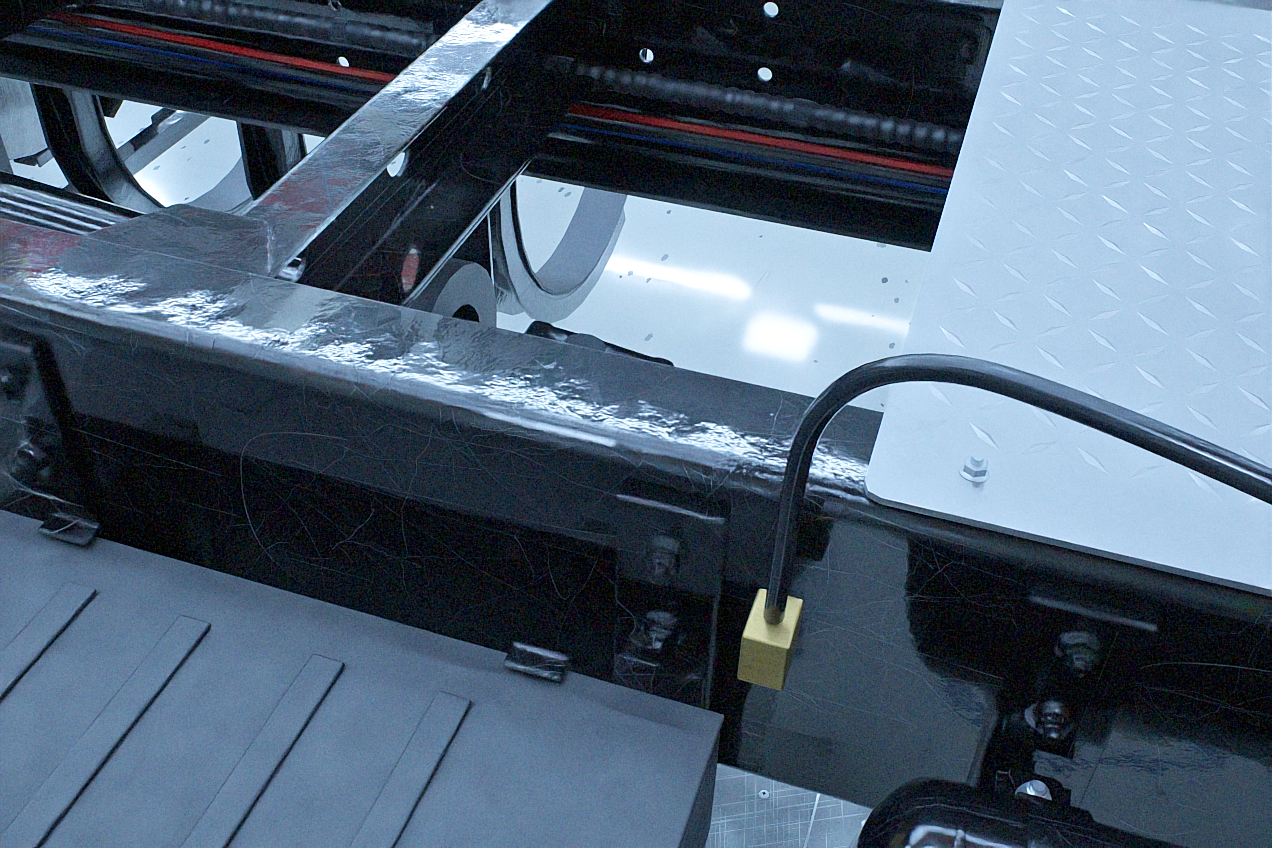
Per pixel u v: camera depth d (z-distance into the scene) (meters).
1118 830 0.669
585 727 0.784
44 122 1.948
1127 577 0.699
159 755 0.762
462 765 0.761
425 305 1.275
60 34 1.759
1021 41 1.218
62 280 0.883
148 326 0.846
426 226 1.247
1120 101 1.124
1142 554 0.693
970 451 0.756
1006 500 0.724
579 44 1.556
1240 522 0.714
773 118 1.472
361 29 1.580
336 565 0.926
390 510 0.866
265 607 0.854
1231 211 0.980
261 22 1.619
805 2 1.439
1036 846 0.623
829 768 0.887
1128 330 0.855
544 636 0.898
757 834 1.889
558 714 0.791
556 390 0.800
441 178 1.319
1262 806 0.771
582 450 0.773
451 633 0.933
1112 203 0.984
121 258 0.905
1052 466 0.747
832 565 0.762
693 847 0.791
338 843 0.720
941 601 0.752
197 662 0.817
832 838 1.886
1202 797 0.783
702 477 0.755
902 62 1.446
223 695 0.797
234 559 0.964
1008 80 1.152
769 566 0.769
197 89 1.762
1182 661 0.720
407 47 1.571
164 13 1.674
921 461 0.748
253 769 0.751
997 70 1.168
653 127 1.602
